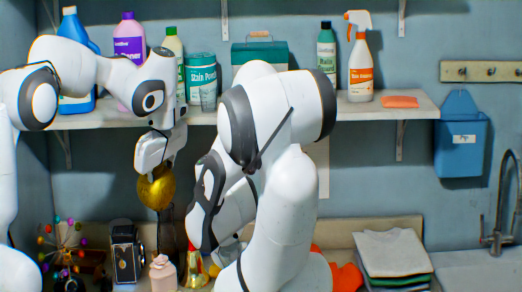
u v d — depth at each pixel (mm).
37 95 1233
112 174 2224
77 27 1928
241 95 983
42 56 1316
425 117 1829
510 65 2020
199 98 1982
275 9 2049
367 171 2161
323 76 1031
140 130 2178
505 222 2174
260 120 977
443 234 2200
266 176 1011
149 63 1613
